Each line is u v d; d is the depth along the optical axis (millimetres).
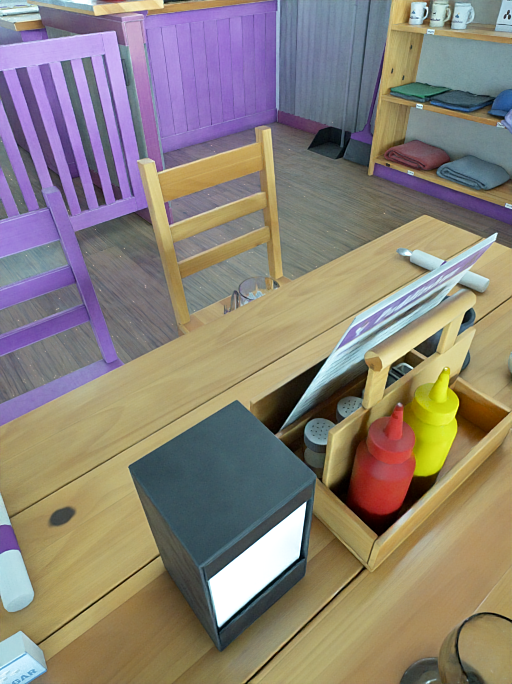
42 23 2690
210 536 325
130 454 607
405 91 2754
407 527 480
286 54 3715
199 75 3488
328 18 3279
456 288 866
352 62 3278
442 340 504
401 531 471
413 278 897
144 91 2218
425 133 3061
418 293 433
